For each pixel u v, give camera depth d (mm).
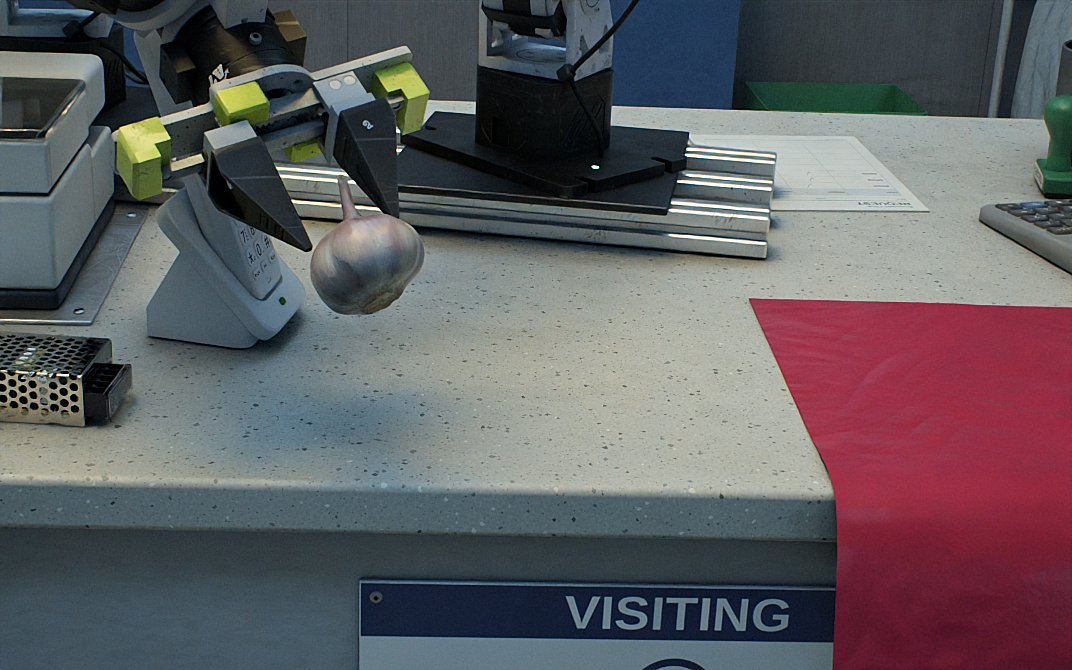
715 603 951
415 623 947
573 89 1259
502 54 1293
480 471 915
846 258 1254
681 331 1110
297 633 951
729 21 3390
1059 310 1173
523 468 921
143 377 1007
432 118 1408
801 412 1001
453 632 950
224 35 889
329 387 1006
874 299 1179
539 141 1270
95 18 1344
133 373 1012
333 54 3782
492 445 945
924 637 903
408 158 1302
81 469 898
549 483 906
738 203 1255
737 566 947
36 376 933
